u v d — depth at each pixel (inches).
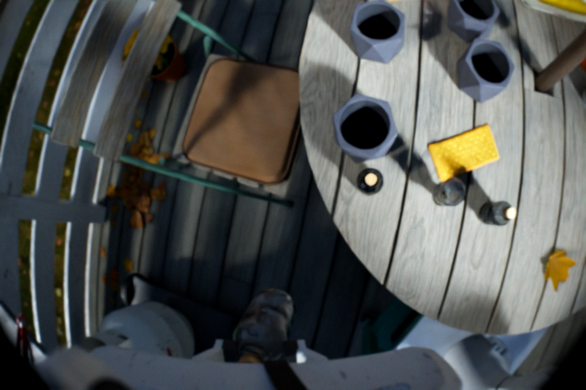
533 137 18.62
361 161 19.82
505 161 18.82
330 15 23.65
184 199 53.37
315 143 21.78
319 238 47.72
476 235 18.27
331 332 43.91
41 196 40.42
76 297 47.38
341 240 46.99
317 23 23.70
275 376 4.78
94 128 52.70
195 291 49.49
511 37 20.39
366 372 5.06
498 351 19.01
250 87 32.96
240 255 49.46
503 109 19.55
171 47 54.31
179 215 52.94
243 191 41.59
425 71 21.30
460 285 17.74
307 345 44.04
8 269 31.14
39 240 39.44
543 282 16.07
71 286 46.40
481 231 18.24
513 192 18.24
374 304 43.75
